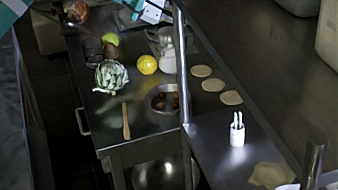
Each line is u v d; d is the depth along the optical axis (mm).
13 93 1698
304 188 637
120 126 1549
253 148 1213
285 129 690
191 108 1594
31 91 2386
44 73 3194
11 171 1405
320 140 585
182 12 1014
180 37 1124
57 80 3122
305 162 612
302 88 759
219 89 1656
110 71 1575
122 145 1491
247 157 1191
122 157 1606
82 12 2037
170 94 1653
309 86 762
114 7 2174
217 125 1288
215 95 1638
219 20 938
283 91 756
